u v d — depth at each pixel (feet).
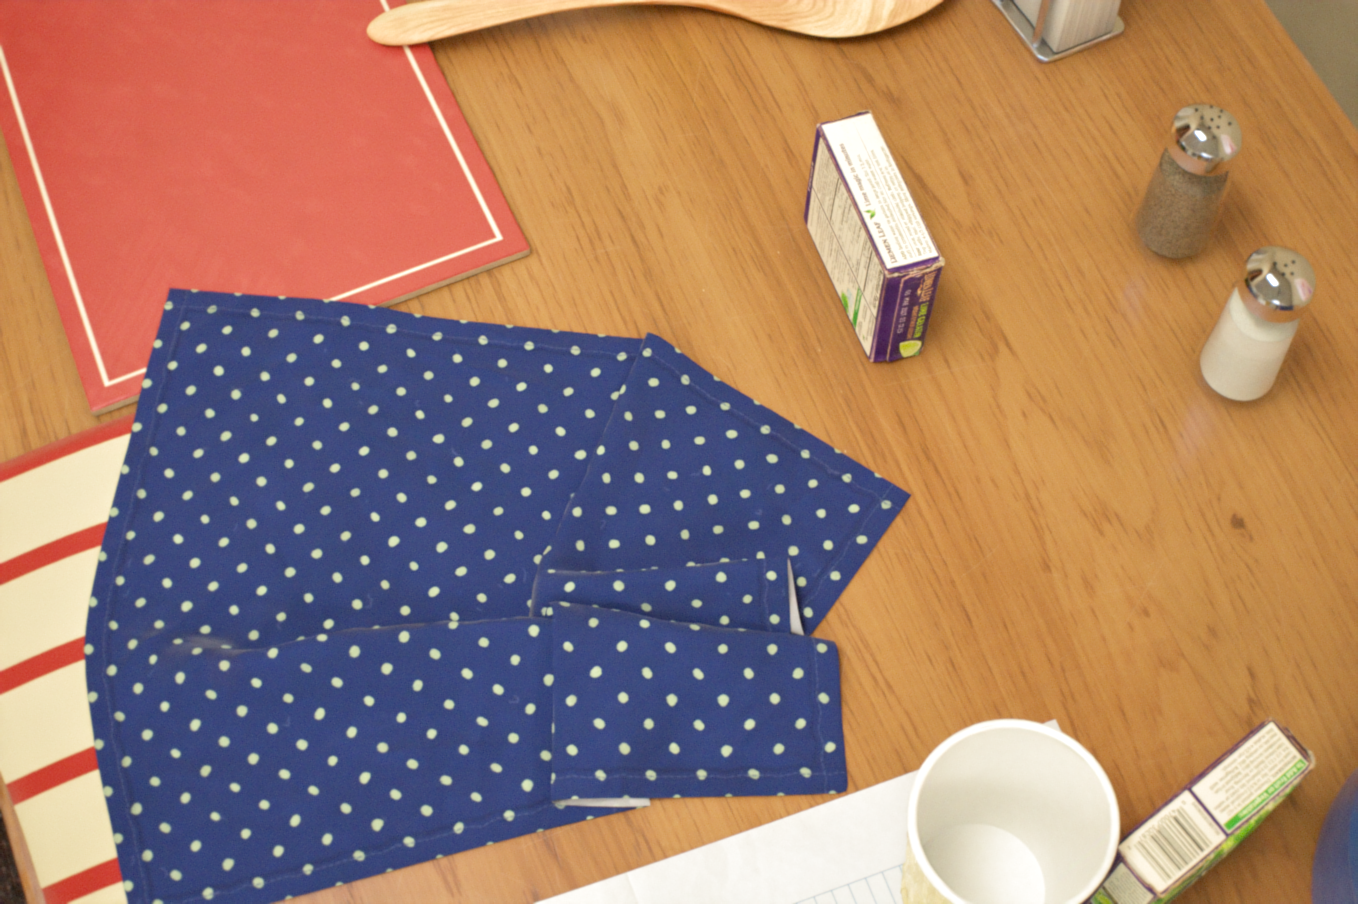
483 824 2.600
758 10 3.271
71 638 2.720
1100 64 3.258
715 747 2.657
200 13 3.272
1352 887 2.370
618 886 2.564
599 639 2.665
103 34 3.250
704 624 2.716
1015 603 2.772
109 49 3.234
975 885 2.546
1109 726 2.680
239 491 2.835
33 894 2.542
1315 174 3.153
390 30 3.213
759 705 2.672
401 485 2.842
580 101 3.203
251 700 2.653
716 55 3.254
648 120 3.185
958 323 3.000
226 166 3.111
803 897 2.559
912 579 2.789
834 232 2.937
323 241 3.040
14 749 2.636
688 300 3.015
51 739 2.645
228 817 2.592
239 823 2.588
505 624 2.684
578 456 2.876
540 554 2.799
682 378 2.930
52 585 2.760
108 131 3.147
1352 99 5.563
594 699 2.638
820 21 3.258
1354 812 2.405
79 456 2.864
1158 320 3.008
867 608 2.767
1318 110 3.221
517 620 2.687
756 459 2.877
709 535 2.816
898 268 2.763
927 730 2.677
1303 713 2.688
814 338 2.984
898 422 2.914
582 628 2.670
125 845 2.568
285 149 3.128
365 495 2.834
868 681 2.713
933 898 2.313
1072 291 3.032
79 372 2.922
